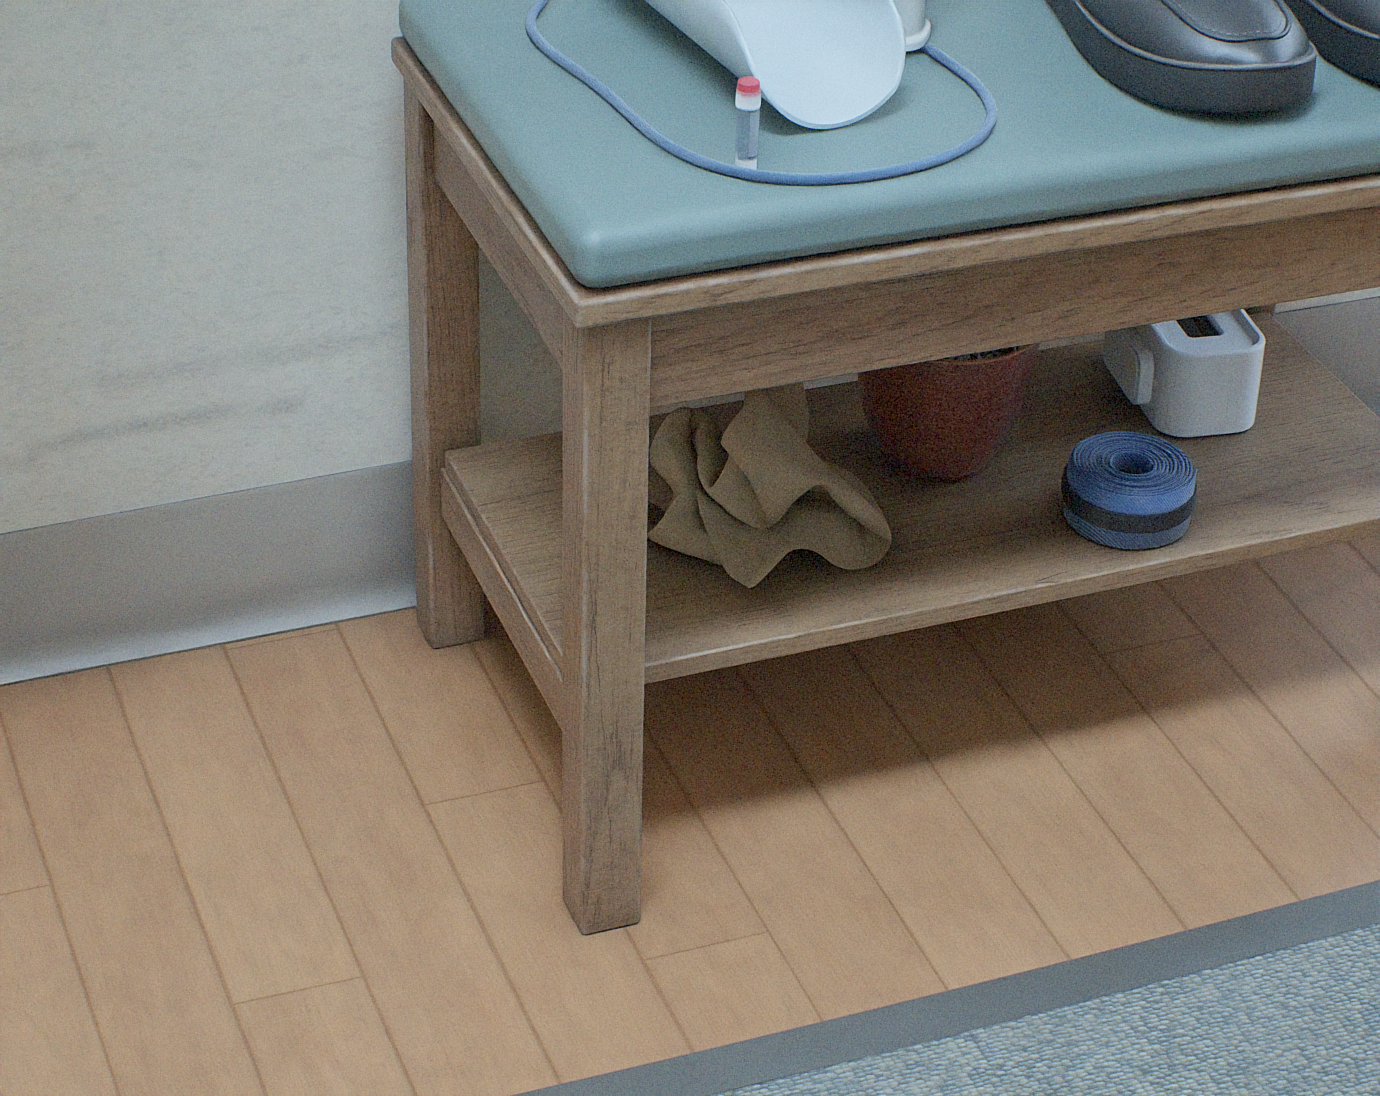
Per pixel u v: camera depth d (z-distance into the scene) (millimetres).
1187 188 1580
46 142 1722
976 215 1540
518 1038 1638
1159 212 1581
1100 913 1739
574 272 1483
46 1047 1615
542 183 1517
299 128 1778
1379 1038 1648
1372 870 1778
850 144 1557
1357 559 2058
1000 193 1538
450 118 1649
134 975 1667
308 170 1796
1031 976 1690
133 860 1751
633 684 1625
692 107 1588
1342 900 1750
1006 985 1683
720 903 1738
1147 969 1693
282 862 1755
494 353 1913
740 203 1497
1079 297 1607
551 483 1825
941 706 1903
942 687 1920
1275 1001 1673
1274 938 1717
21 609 1878
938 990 1681
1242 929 1726
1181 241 1613
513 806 1806
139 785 1810
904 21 1641
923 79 1627
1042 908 1742
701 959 1697
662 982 1680
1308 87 1596
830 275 1524
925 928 1725
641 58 1639
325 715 1875
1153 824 1810
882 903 1742
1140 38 1599
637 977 1682
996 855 1781
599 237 1469
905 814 1811
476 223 1682
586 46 1650
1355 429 1909
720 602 1726
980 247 1549
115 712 1870
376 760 1839
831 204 1508
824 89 1599
